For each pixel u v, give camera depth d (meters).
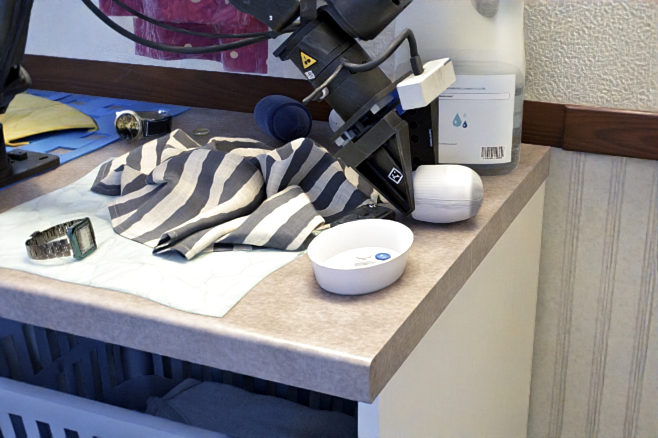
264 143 1.137
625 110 1.160
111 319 0.799
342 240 0.879
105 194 1.048
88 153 1.203
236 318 0.771
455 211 0.933
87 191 1.063
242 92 1.388
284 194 0.946
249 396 1.270
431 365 0.867
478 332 1.014
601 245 1.240
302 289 0.821
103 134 1.280
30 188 1.079
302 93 1.347
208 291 0.816
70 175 1.121
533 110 1.214
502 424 1.199
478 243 0.944
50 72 1.527
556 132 1.211
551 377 1.335
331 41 0.923
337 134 0.924
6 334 1.170
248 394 1.274
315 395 1.439
